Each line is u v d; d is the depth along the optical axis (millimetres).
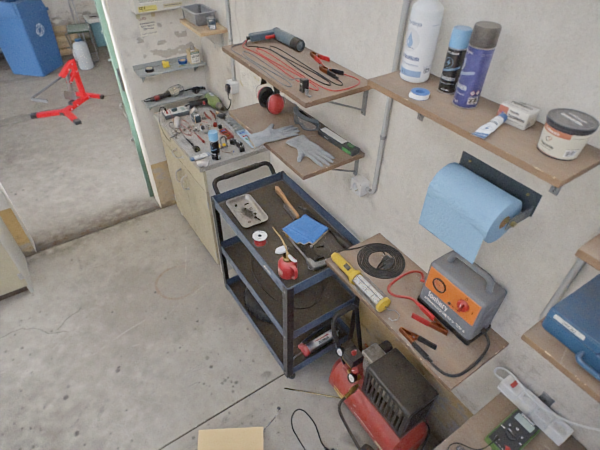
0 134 4171
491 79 1126
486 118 1066
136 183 3593
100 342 2424
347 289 2145
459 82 1082
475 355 1379
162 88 2793
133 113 2881
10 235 2725
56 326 2500
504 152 950
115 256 2941
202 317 2567
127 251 2980
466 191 1157
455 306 1375
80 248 2994
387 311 1506
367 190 1748
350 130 1734
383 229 1791
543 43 983
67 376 2263
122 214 3283
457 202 1171
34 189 3505
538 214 1154
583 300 953
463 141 1276
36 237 3071
